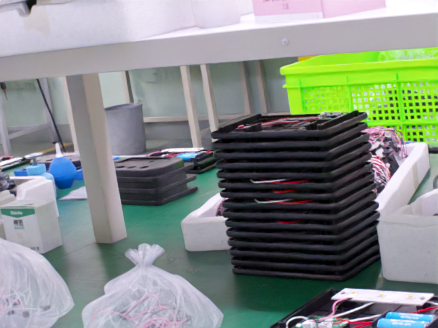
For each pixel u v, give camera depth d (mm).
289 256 1418
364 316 1018
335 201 1371
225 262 1553
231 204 1453
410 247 1318
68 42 1325
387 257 1344
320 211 1391
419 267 1317
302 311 1035
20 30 1371
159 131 7464
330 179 1372
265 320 1281
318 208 1372
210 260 1576
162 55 1245
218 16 1280
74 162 2393
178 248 1670
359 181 1403
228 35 1181
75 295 1502
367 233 1417
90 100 1725
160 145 7222
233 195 1449
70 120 7031
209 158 2242
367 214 1419
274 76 6769
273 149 1444
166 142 7306
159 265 1591
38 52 1369
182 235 1746
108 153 1759
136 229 1834
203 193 2036
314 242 1410
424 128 2569
